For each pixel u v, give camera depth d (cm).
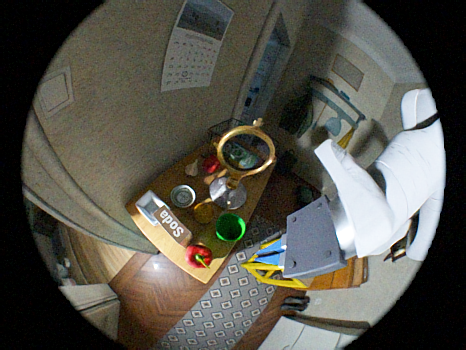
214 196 44.5
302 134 163.3
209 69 35.1
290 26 38.4
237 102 72.6
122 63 9.1
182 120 43.8
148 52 12.6
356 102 86.1
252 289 73.3
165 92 28.0
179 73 26.3
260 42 39.3
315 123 142.6
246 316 44.1
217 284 73.2
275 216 148.1
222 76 45.4
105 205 22.3
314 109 140.7
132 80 15.3
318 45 65.4
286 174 208.1
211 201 45.1
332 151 5.8
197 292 61.2
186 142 55.1
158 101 28.0
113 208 26.5
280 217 148.6
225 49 32.2
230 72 47.6
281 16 23.9
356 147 122.5
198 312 41.4
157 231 30.3
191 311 40.4
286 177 211.8
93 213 14.9
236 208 44.5
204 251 26.0
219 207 43.7
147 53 12.7
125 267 47.7
